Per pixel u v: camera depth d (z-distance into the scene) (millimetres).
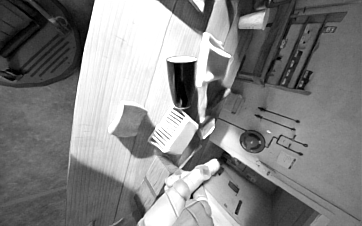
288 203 2914
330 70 1272
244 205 3558
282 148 1542
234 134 2041
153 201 353
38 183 804
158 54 272
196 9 296
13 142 636
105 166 282
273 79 1704
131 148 322
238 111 2020
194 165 772
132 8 198
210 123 610
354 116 1105
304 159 1366
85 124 216
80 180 247
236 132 2020
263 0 463
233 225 1852
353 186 1049
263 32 1856
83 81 189
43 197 859
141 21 217
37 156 750
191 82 274
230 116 2129
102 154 265
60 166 882
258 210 3516
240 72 1622
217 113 705
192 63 245
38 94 654
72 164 224
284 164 1501
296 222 2187
